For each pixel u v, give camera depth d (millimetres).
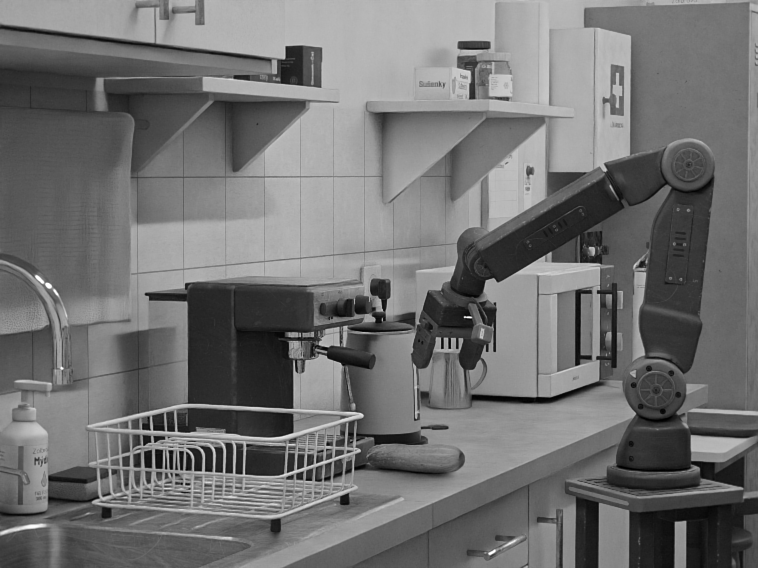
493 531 3041
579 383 4045
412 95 4122
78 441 2909
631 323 5234
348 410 3168
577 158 4919
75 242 2762
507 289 3893
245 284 2923
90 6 2315
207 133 3264
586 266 4181
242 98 3179
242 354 2944
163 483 2677
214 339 2935
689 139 2761
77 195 2762
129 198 2894
